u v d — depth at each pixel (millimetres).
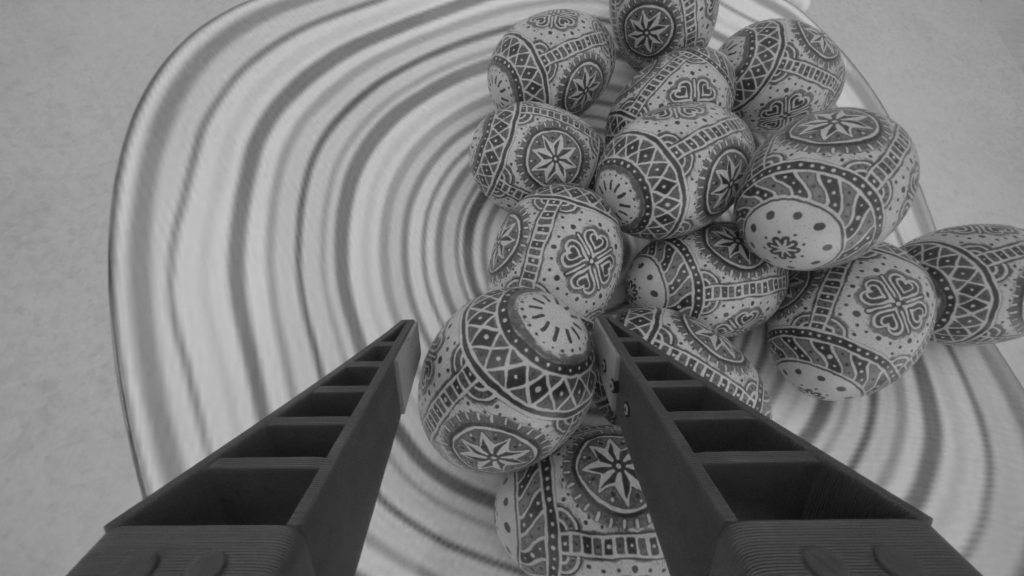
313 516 59
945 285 159
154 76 143
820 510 66
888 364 143
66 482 165
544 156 166
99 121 229
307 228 164
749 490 67
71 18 253
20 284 191
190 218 141
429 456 148
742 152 147
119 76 242
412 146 202
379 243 179
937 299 161
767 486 67
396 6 211
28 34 244
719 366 131
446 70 219
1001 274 151
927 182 306
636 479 112
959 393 171
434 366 115
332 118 182
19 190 208
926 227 216
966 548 138
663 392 87
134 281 128
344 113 186
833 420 170
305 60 181
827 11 376
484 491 147
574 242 140
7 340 181
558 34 179
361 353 105
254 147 159
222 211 148
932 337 170
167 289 133
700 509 61
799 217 126
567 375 104
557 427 107
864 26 375
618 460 117
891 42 371
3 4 250
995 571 133
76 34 249
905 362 144
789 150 133
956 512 144
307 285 158
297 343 149
